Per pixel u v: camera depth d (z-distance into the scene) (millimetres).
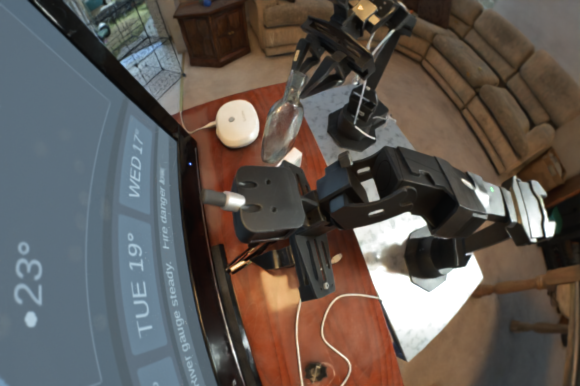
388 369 292
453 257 423
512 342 674
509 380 567
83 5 2093
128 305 152
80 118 145
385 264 552
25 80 74
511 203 167
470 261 543
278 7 1193
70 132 130
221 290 342
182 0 1428
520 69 941
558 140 810
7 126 61
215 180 439
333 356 309
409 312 494
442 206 153
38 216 85
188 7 1151
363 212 158
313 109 775
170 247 255
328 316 338
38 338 56
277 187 139
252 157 462
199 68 1537
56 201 106
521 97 963
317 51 286
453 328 787
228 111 474
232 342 294
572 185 624
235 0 1145
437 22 1353
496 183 1158
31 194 82
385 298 514
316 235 213
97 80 174
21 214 70
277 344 318
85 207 138
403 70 1618
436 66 1468
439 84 1535
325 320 335
